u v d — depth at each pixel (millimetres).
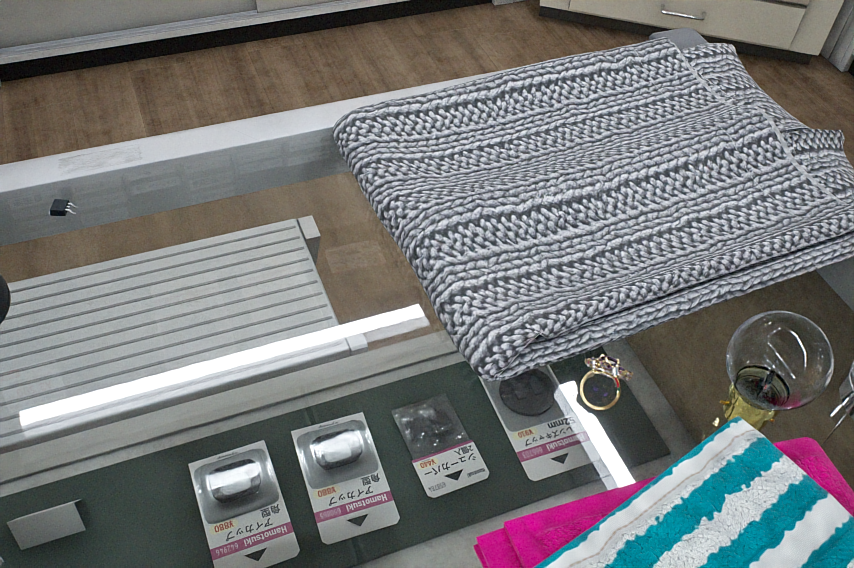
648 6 2225
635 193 505
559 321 421
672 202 507
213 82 2098
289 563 675
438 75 2173
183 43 2158
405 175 497
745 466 347
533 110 560
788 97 2196
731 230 495
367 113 528
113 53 2106
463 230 459
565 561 315
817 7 2134
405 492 722
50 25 2001
